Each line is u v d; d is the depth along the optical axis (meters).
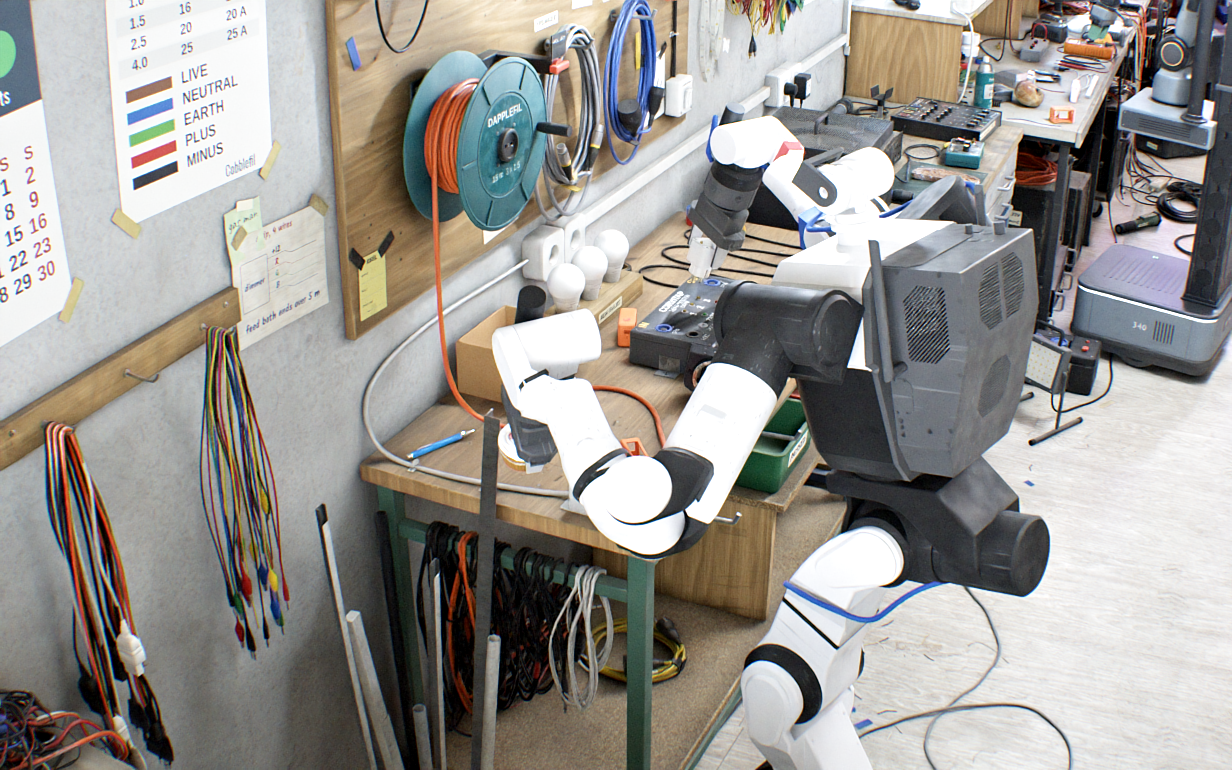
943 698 2.943
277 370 1.965
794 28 3.856
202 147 1.724
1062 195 4.254
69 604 1.612
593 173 2.790
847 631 2.005
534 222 2.633
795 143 2.351
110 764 1.388
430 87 2.100
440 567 2.218
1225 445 3.972
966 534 1.777
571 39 2.457
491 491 2.042
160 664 1.800
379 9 1.941
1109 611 3.227
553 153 2.484
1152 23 6.483
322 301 2.033
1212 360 4.319
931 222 1.867
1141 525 3.579
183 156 1.692
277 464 2.001
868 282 1.694
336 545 2.185
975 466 1.860
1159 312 4.313
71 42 1.470
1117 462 3.887
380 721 2.106
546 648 2.264
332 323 2.076
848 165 1.793
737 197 2.395
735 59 3.468
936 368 1.691
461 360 2.410
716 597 2.916
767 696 2.063
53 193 1.489
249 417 1.844
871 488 1.859
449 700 2.644
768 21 3.645
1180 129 4.107
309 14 1.880
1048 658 3.066
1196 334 4.259
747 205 2.420
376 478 2.199
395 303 2.199
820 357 1.598
